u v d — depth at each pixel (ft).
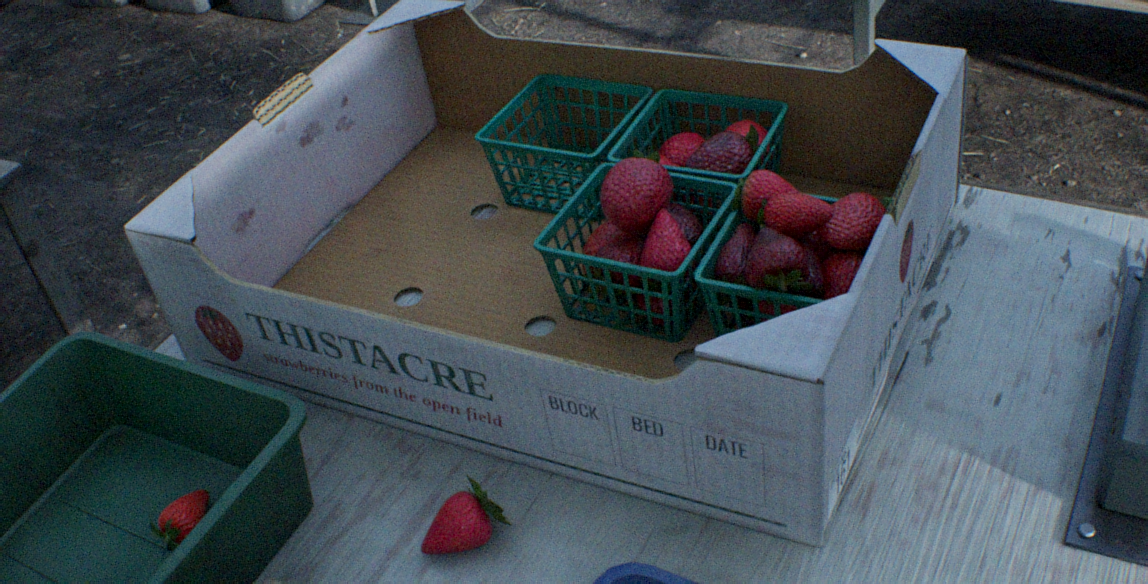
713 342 1.743
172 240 2.238
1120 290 2.288
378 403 2.264
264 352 2.347
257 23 11.403
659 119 2.849
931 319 2.310
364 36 2.848
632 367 2.310
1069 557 1.808
